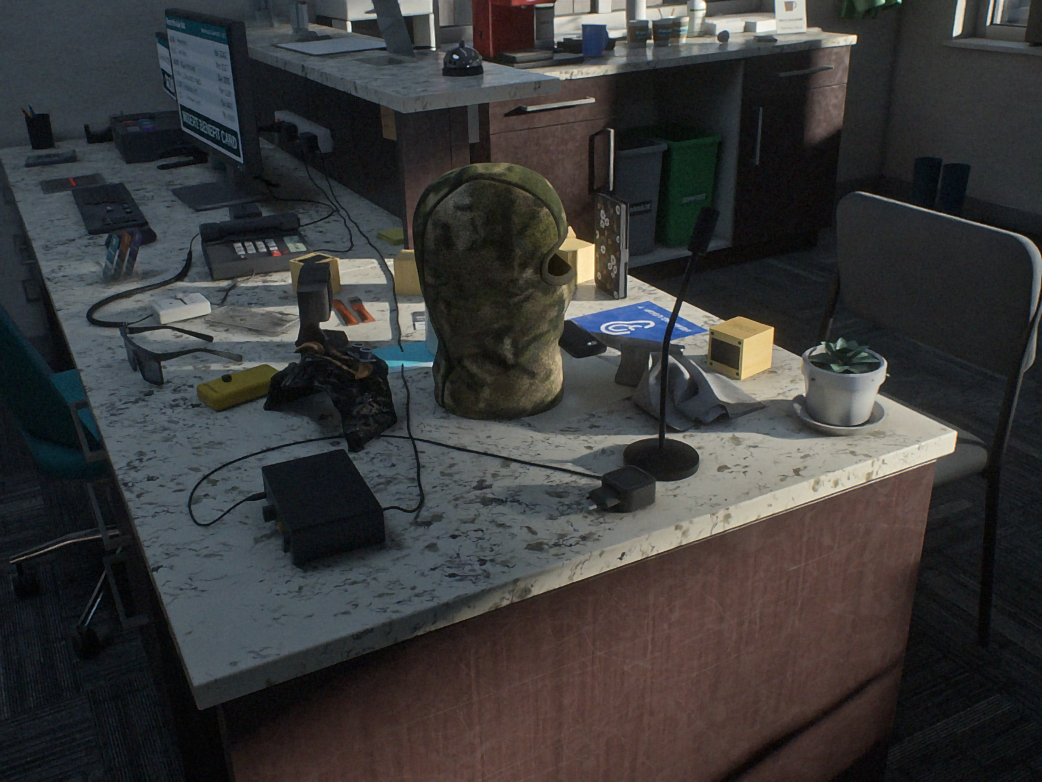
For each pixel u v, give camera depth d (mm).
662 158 3889
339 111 2496
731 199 3959
